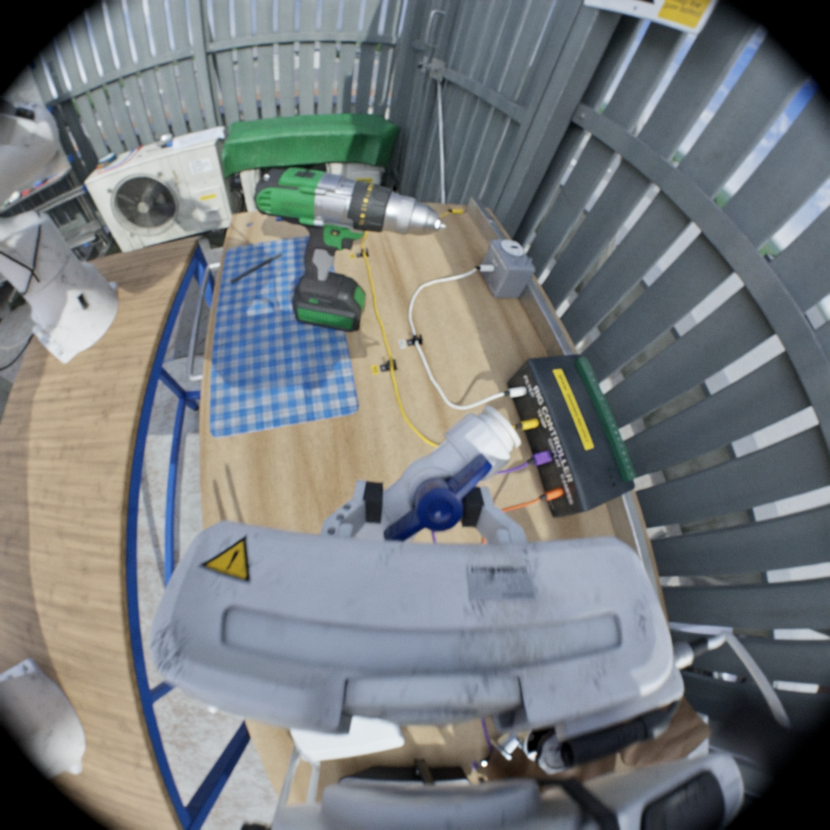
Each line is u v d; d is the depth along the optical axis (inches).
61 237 9.38
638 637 3.03
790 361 9.49
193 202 49.17
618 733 2.18
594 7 8.44
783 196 7.04
